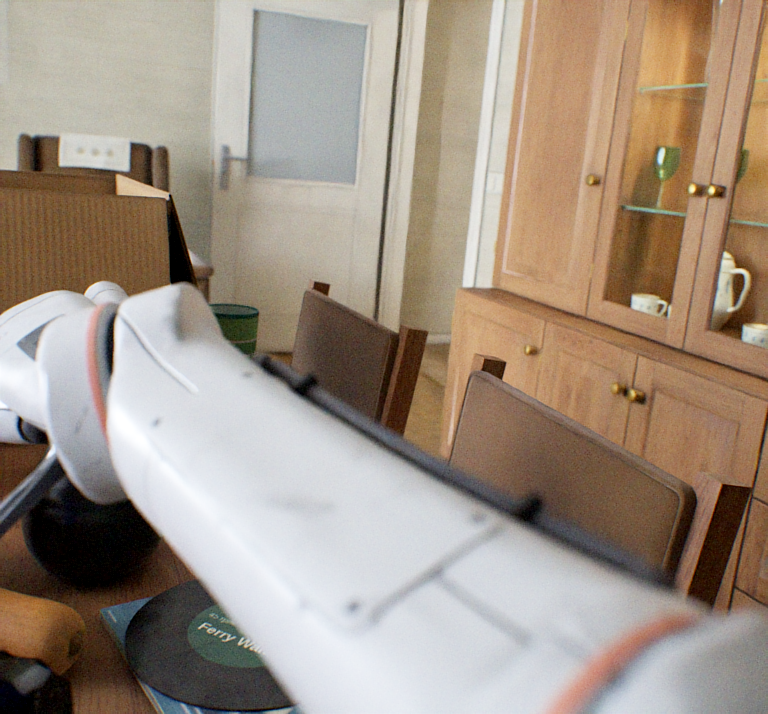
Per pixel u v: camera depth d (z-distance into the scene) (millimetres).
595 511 727
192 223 4435
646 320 2175
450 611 167
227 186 4266
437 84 4800
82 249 900
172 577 682
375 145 4509
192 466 251
